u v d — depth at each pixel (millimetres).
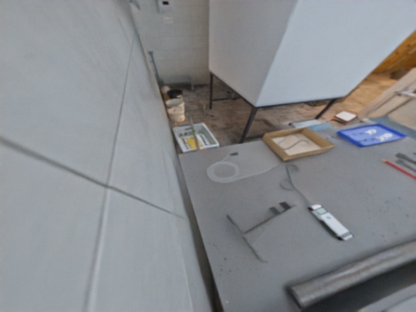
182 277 172
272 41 766
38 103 55
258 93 1013
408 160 531
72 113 72
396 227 367
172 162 541
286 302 270
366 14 698
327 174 489
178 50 2596
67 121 67
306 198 414
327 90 1131
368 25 749
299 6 608
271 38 766
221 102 2612
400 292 242
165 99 2703
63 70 76
